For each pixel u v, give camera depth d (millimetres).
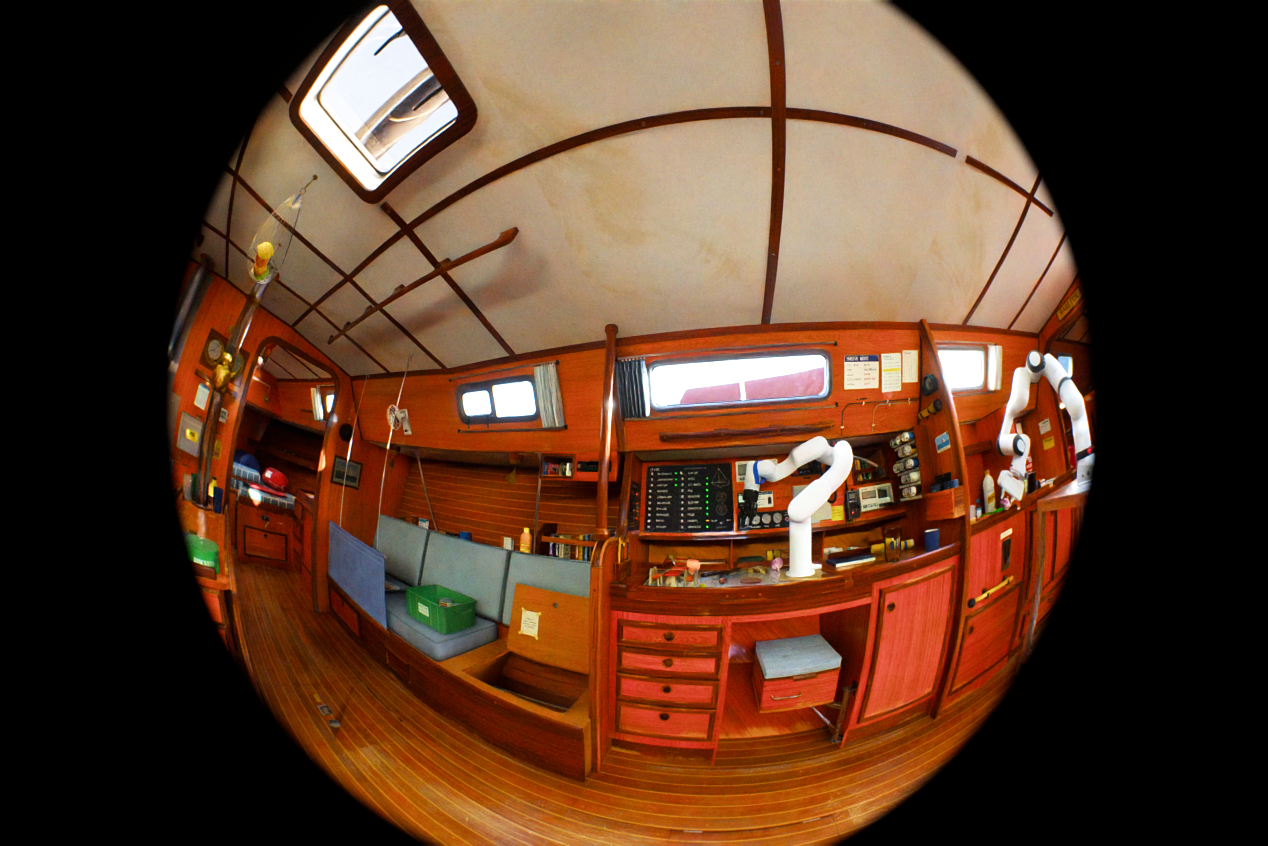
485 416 1602
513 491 2063
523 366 1469
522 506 1993
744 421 1269
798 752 558
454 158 573
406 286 968
